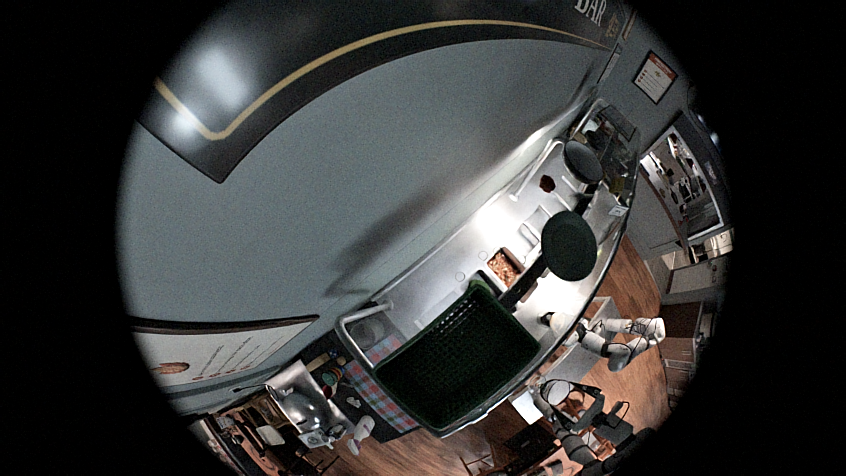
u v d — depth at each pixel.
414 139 0.217
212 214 0.089
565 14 0.086
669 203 0.763
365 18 0.056
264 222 0.145
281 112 0.076
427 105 0.181
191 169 0.054
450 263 0.876
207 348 0.134
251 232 0.138
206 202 0.079
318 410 0.606
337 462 0.894
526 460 0.525
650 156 1.014
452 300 0.914
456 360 0.279
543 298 0.776
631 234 1.531
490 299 0.272
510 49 0.157
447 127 0.238
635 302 1.302
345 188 0.204
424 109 0.183
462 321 0.303
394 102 0.152
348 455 0.975
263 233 0.153
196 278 0.096
